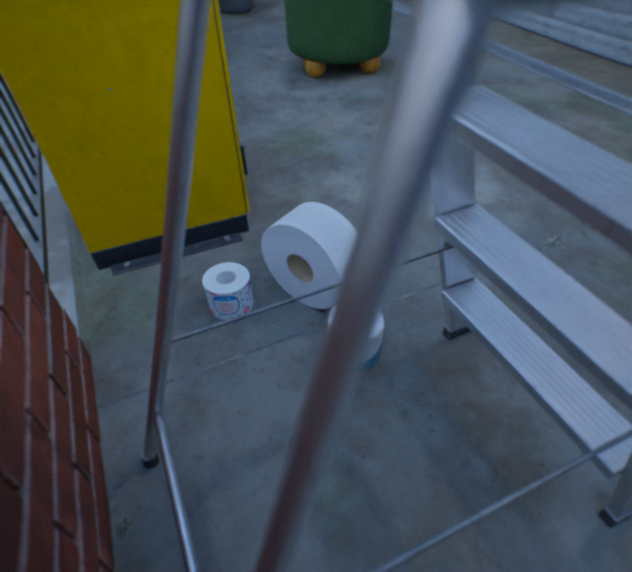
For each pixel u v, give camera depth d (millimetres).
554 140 442
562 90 2015
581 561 702
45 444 575
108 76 914
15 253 707
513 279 585
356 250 169
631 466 578
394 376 940
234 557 706
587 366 506
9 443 483
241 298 1023
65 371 760
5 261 652
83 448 723
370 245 164
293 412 882
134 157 1035
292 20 2008
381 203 156
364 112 1872
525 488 470
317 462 231
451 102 137
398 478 791
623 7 2161
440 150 147
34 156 1345
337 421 216
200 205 1182
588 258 1205
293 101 1953
